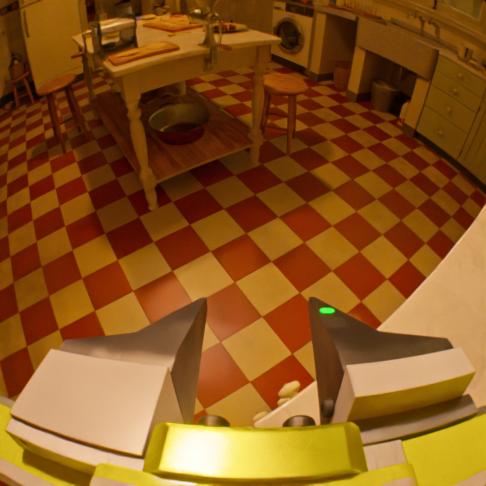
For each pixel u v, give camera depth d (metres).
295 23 2.515
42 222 1.563
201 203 1.658
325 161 1.929
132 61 0.996
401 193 1.773
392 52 1.886
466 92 1.553
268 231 1.545
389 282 1.366
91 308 1.250
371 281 1.370
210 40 1.055
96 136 2.123
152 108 1.750
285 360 1.142
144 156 1.354
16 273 1.336
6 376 0.987
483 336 0.303
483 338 0.301
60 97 2.749
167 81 1.162
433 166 2.006
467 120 1.671
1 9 1.858
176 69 1.142
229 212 1.620
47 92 1.571
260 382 1.086
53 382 0.063
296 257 1.450
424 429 0.056
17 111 2.678
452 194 1.812
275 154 1.953
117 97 2.136
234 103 2.416
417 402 0.062
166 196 1.690
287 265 1.421
